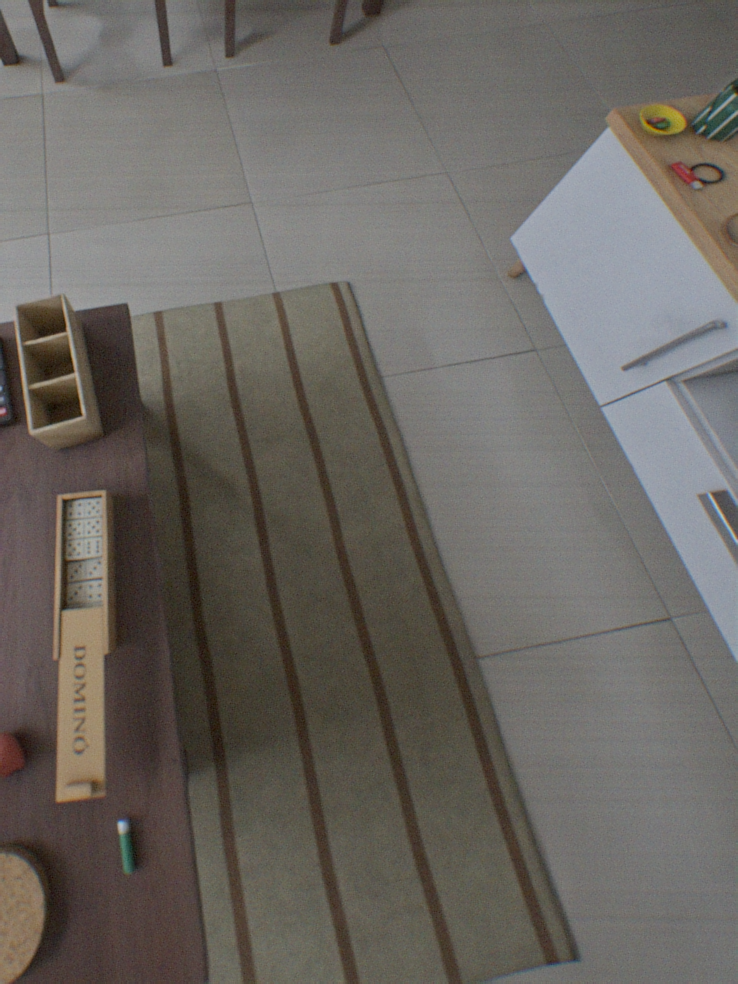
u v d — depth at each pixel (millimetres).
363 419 1159
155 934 503
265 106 1618
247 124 1586
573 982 776
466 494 1089
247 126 1582
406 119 1578
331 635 979
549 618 986
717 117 823
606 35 1724
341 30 1697
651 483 949
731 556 824
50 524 673
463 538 1052
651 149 844
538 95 1608
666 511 928
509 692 936
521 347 1234
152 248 1390
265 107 1616
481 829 849
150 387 1210
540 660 956
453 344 1242
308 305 1291
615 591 1003
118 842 534
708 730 904
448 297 1300
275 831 857
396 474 1104
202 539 1060
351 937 798
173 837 534
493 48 1710
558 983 776
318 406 1178
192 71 1700
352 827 857
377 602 1001
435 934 797
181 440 1152
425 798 870
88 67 1723
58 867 526
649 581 1009
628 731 906
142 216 1439
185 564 1040
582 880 824
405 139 1541
